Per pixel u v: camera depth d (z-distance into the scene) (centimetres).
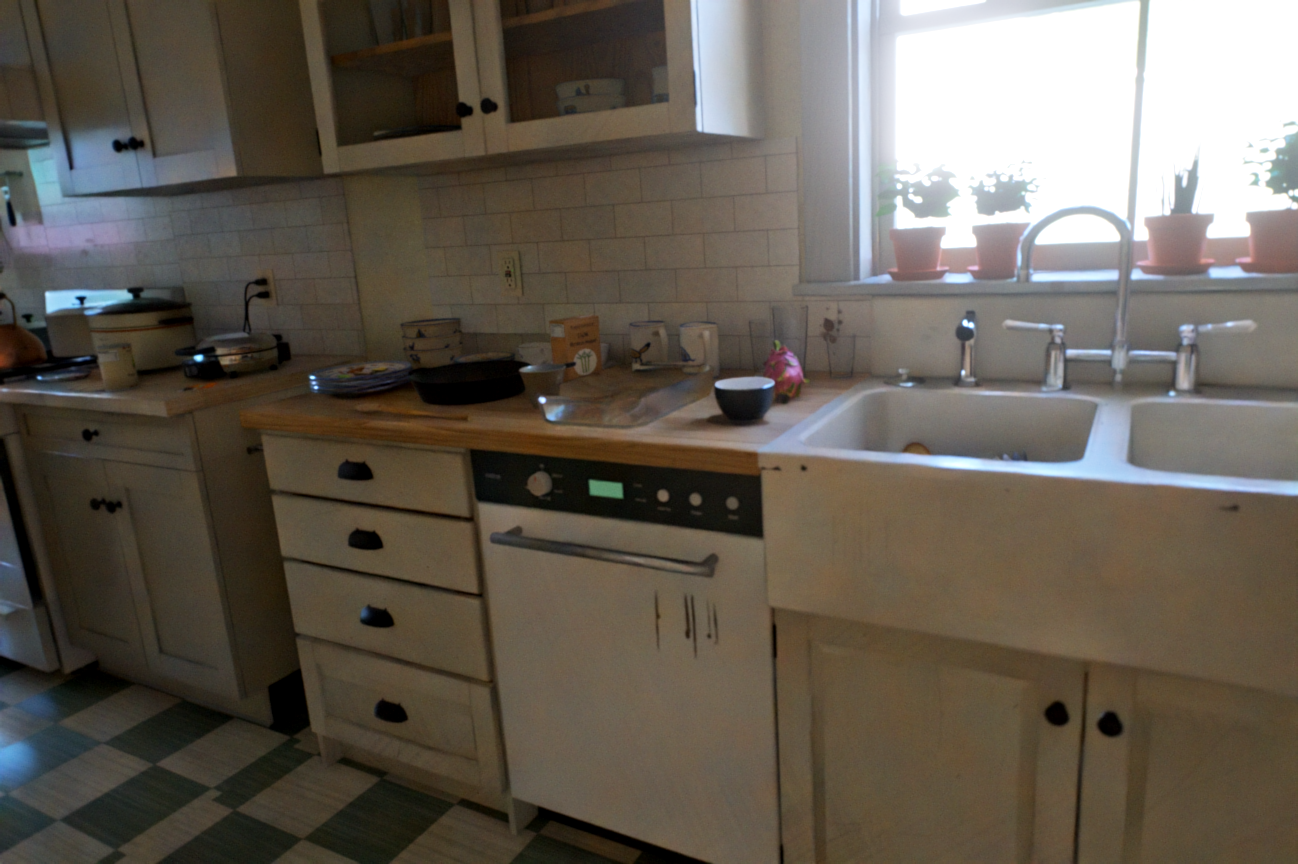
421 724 190.3
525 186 214.8
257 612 229.1
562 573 160.6
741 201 188.7
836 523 126.9
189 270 286.1
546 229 214.8
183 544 223.4
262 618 230.6
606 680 161.6
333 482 184.9
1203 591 105.7
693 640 149.8
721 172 189.4
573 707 167.3
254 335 233.7
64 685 264.2
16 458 249.5
